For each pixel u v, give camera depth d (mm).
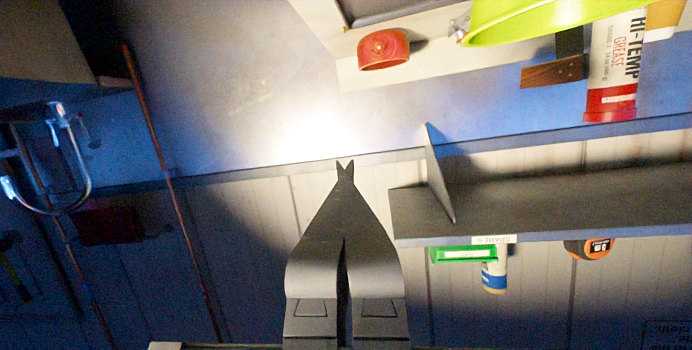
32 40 568
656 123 595
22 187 1026
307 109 735
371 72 661
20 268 1114
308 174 788
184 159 854
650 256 676
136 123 850
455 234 446
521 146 659
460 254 460
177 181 880
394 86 677
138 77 804
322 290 88
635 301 714
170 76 784
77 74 644
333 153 756
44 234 1077
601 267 706
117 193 943
